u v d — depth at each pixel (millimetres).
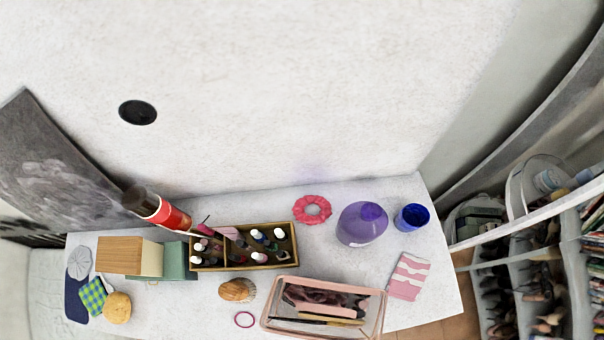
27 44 90
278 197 580
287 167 498
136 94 240
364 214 381
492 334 911
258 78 262
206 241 423
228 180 520
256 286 477
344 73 269
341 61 249
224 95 281
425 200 569
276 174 522
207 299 460
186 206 573
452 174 760
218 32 185
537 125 393
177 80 238
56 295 836
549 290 714
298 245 522
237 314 441
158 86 239
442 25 187
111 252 348
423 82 288
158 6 132
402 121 380
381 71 268
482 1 138
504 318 883
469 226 592
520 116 433
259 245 517
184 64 217
